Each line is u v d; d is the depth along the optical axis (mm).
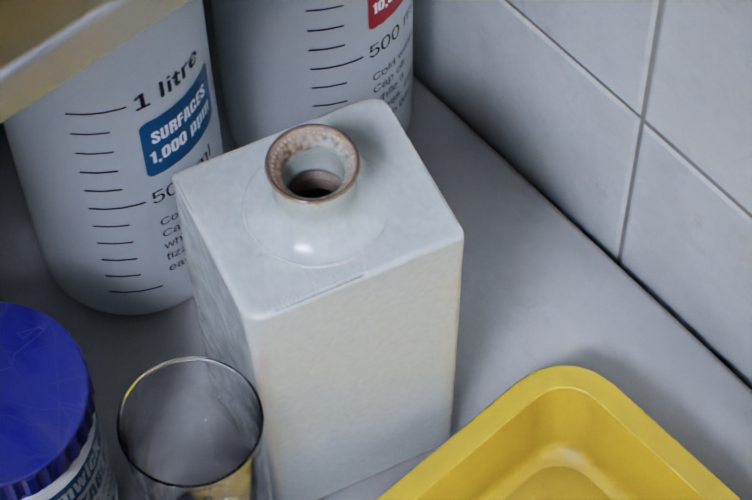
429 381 821
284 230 733
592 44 842
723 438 880
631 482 855
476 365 902
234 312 739
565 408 855
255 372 754
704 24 763
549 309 916
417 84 984
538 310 916
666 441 830
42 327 792
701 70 784
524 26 882
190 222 755
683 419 886
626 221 917
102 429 890
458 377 899
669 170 852
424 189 747
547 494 864
